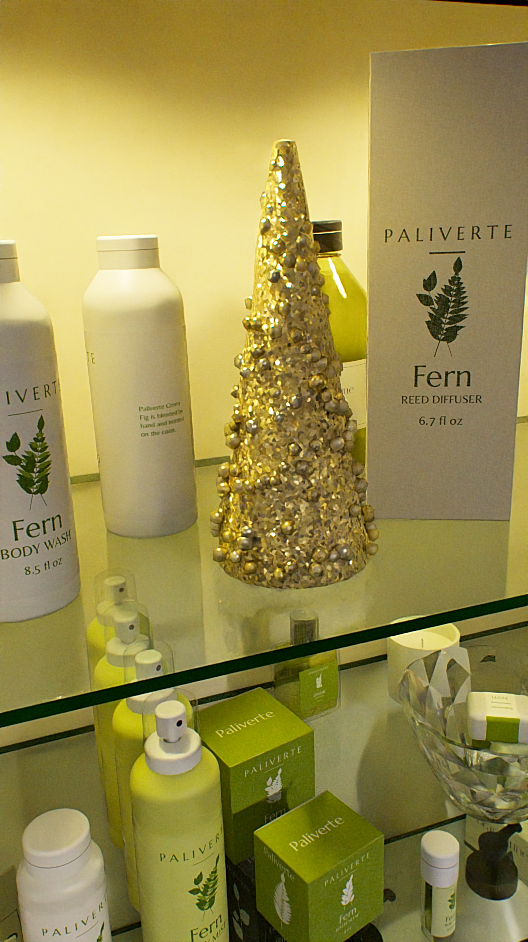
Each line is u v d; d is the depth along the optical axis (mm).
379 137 438
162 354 451
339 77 614
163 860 406
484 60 422
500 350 464
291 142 381
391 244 453
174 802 396
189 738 413
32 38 533
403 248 453
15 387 352
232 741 526
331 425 406
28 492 366
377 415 483
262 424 400
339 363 405
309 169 624
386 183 444
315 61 605
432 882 451
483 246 448
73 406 606
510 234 445
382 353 472
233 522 420
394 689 689
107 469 473
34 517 370
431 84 428
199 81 578
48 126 550
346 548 406
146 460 464
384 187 445
